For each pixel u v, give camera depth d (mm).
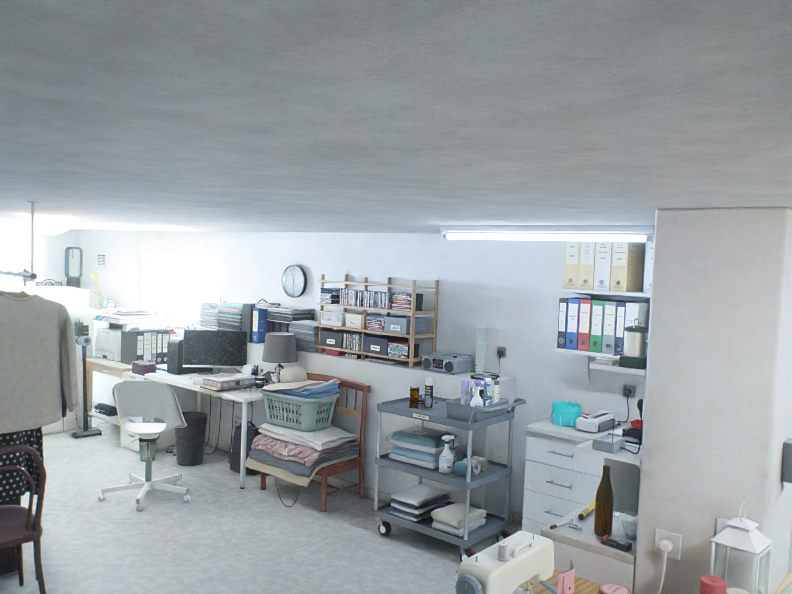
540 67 735
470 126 1072
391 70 769
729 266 2269
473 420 4286
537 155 1334
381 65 751
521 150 1282
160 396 5082
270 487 5683
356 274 6080
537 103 901
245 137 1255
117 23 644
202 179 2024
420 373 5202
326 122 1084
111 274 8657
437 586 4073
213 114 1055
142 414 5094
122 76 843
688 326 2353
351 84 839
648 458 2444
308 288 6459
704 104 871
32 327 3502
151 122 1142
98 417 7056
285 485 5747
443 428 5077
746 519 2119
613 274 4325
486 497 4897
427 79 802
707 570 2326
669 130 1044
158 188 2381
